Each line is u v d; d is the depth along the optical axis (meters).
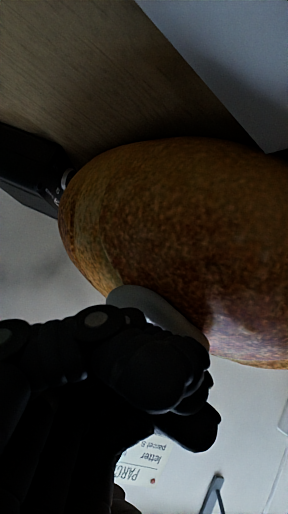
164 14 0.064
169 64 0.092
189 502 0.493
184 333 0.109
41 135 0.193
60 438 0.074
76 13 0.090
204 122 0.110
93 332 0.055
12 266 0.342
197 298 0.103
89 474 0.080
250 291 0.094
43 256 0.356
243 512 0.555
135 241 0.105
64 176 0.207
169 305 0.108
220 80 0.073
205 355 0.063
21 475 0.054
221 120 0.105
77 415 0.082
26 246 0.347
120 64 0.101
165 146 0.111
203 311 0.106
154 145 0.117
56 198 0.216
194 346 0.064
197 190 0.093
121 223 0.109
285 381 0.580
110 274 0.127
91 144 0.172
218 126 0.109
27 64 0.126
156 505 0.463
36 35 0.106
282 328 0.104
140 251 0.105
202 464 0.499
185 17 0.062
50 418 0.066
